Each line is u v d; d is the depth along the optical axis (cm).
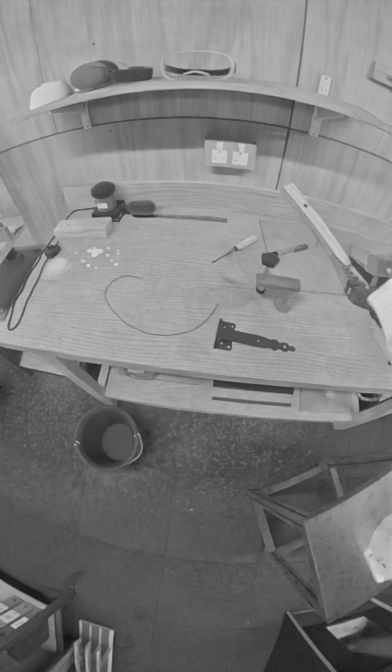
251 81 34.4
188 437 132.5
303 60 30.1
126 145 61.5
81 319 60.6
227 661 62.0
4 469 119.0
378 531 42.0
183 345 57.1
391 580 33.7
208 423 135.8
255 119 50.2
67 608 79.2
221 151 58.3
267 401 118.0
